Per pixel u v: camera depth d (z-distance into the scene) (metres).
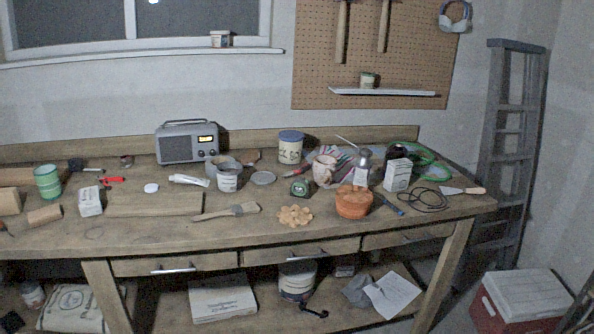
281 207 1.102
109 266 0.954
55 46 1.182
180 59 1.300
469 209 1.155
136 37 1.268
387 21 1.414
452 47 1.547
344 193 1.068
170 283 1.605
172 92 1.350
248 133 1.493
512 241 1.907
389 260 1.864
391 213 1.100
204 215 1.010
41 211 0.919
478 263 2.164
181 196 1.089
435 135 1.788
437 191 1.237
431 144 1.808
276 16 1.318
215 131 1.309
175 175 1.185
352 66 1.472
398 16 1.415
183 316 1.427
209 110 1.426
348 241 1.134
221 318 1.425
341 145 1.619
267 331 1.396
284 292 1.554
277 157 1.455
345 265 1.684
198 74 1.346
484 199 1.208
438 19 1.464
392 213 1.100
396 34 1.451
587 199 1.586
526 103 1.742
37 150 1.266
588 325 1.366
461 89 1.698
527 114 1.911
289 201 1.139
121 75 1.262
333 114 1.580
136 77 1.283
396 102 1.609
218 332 1.369
